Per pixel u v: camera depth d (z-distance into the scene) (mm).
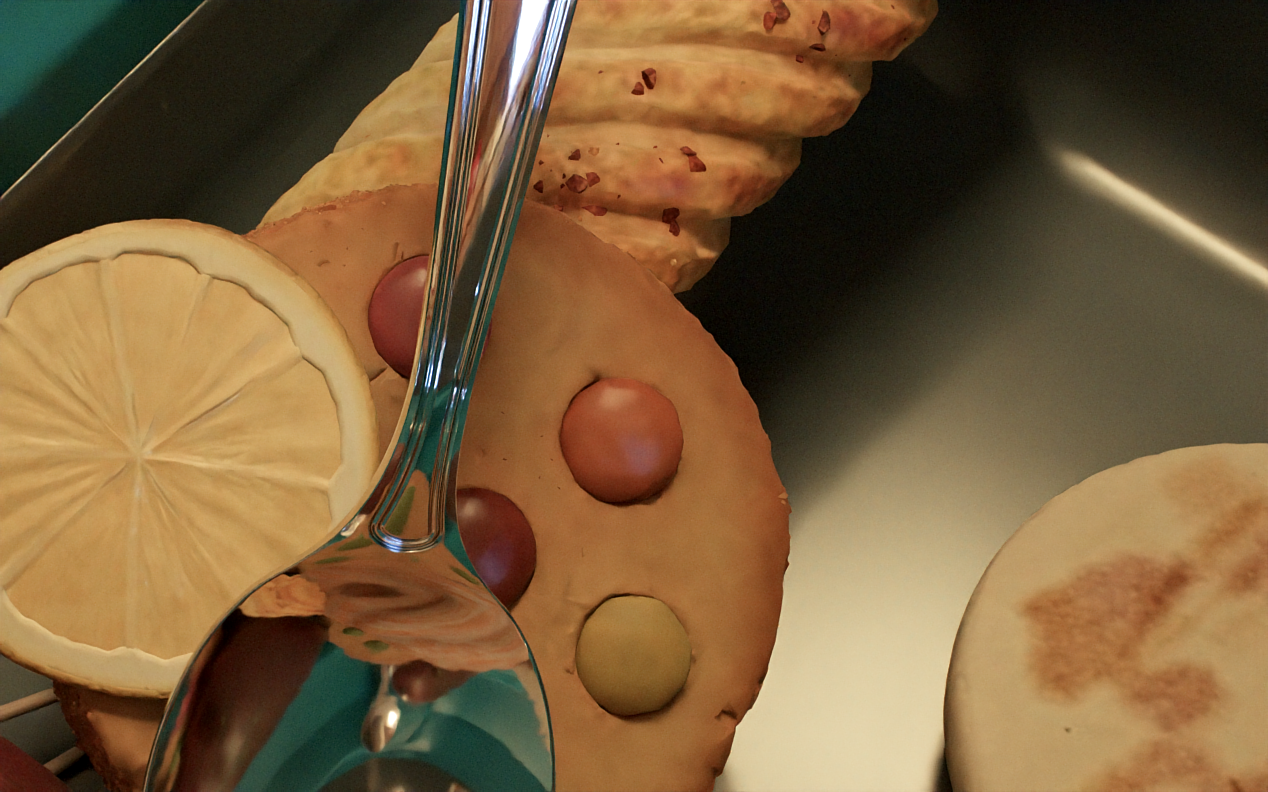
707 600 379
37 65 410
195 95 440
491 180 337
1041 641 405
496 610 356
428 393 342
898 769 425
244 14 440
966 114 476
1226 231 465
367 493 347
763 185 403
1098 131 473
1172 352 456
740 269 464
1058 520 420
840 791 424
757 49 402
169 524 356
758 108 399
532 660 358
